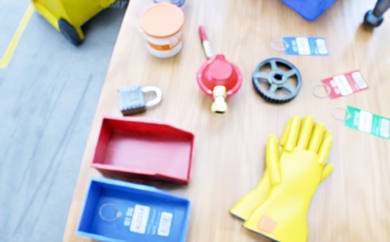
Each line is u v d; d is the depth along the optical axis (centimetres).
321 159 61.8
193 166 65.4
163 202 61.8
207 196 62.7
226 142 67.7
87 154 66.5
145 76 74.8
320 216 60.8
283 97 70.2
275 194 58.9
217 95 63.7
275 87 71.3
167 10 71.5
